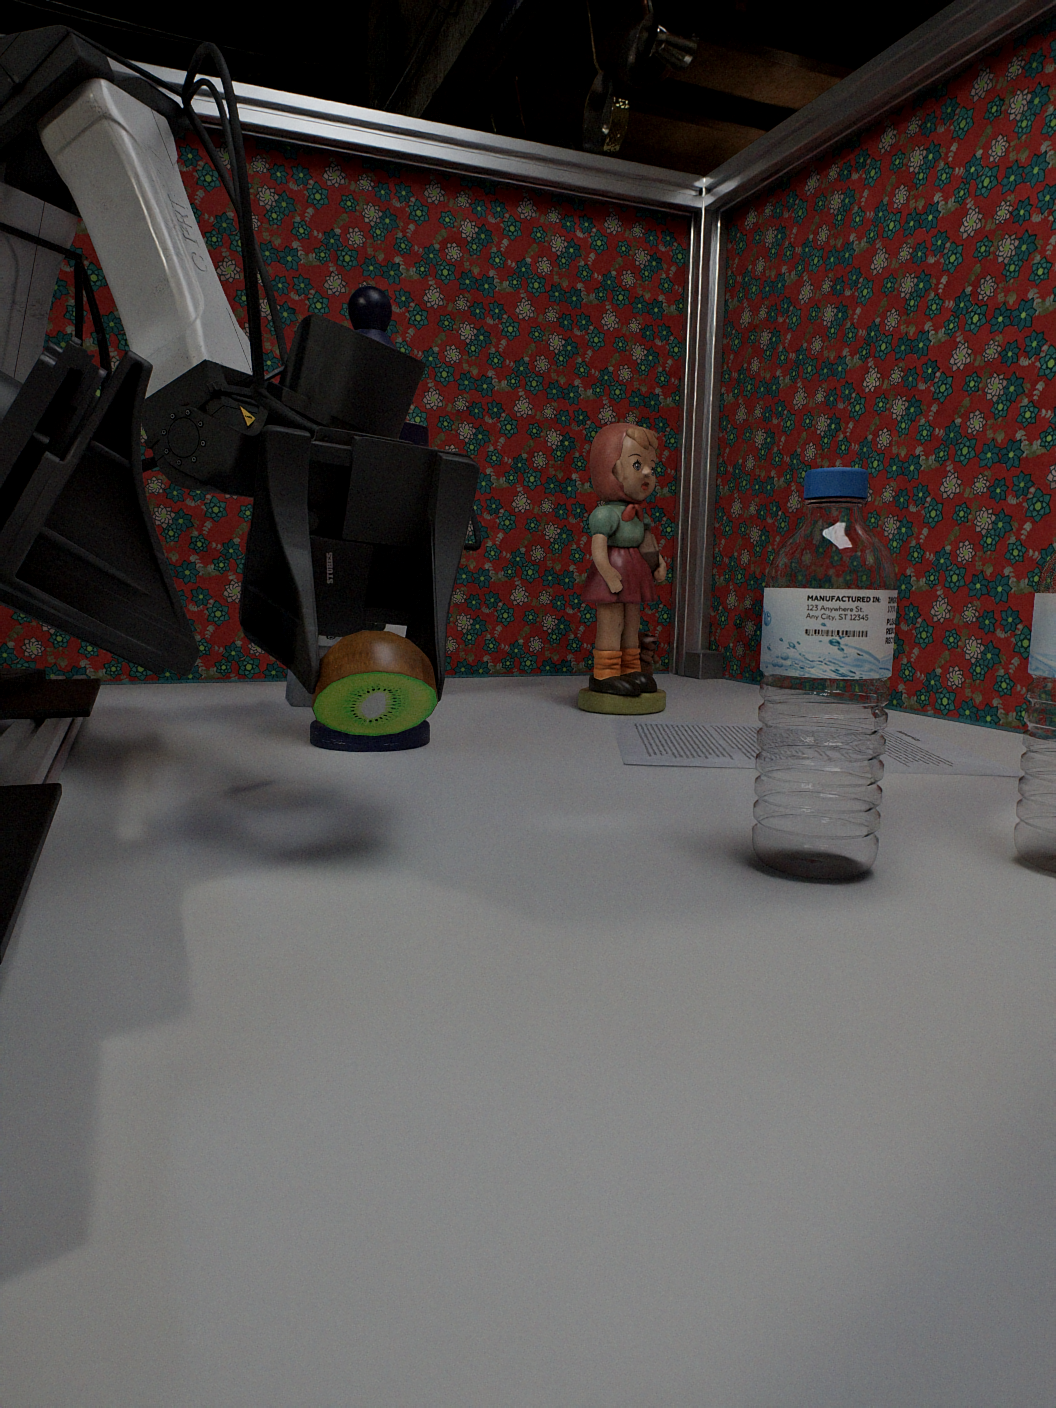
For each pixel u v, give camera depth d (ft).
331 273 3.636
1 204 1.924
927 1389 0.503
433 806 1.762
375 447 1.503
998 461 2.838
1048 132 2.650
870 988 1.003
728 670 4.184
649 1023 0.914
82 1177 0.665
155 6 20.106
